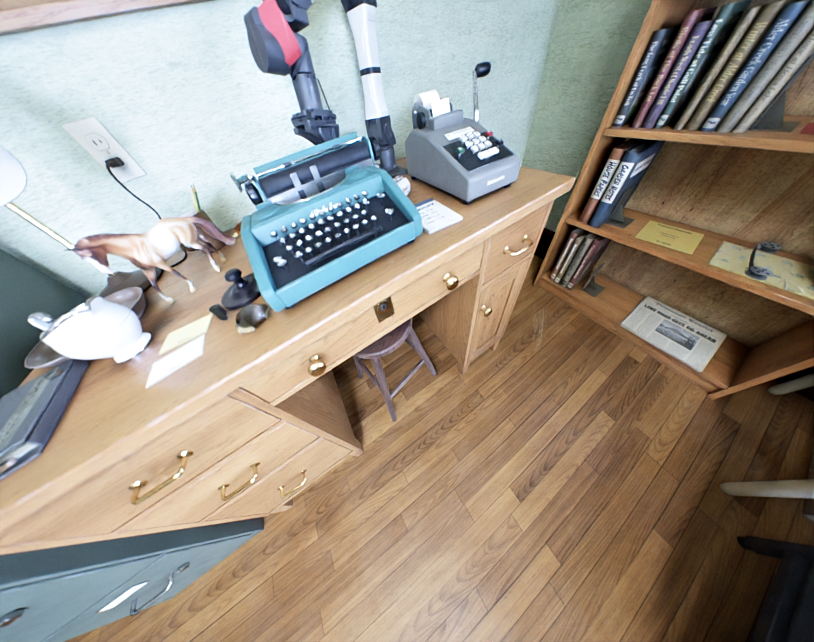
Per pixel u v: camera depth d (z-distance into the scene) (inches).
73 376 12.31
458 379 39.10
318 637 22.38
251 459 17.47
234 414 13.43
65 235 19.39
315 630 22.74
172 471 13.26
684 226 30.29
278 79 21.47
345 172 17.14
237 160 23.38
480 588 22.75
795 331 25.20
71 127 16.33
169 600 26.08
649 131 23.99
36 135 15.74
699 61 19.88
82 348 10.72
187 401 10.09
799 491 17.95
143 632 24.52
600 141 28.52
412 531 26.89
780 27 15.85
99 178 18.69
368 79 21.08
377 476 31.56
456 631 21.13
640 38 21.39
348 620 22.85
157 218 22.39
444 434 33.67
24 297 17.30
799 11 15.04
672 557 21.38
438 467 30.96
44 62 14.34
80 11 13.80
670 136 22.77
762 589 18.92
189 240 16.08
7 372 14.64
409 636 21.44
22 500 8.26
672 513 23.39
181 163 21.10
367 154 17.43
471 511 27.13
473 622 21.31
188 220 16.06
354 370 44.27
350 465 33.12
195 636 23.73
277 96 22.17
